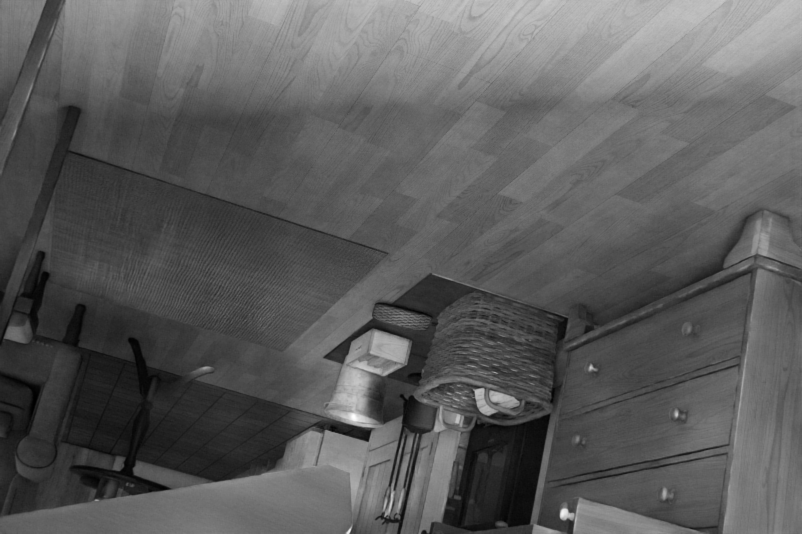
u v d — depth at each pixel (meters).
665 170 2.391
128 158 3.006
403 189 2.791
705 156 2.297
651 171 2.410
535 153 2.452
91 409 6.984
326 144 2.648
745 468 2.304
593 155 2.401
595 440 2.930
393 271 3.369
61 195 3.385
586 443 2.974
